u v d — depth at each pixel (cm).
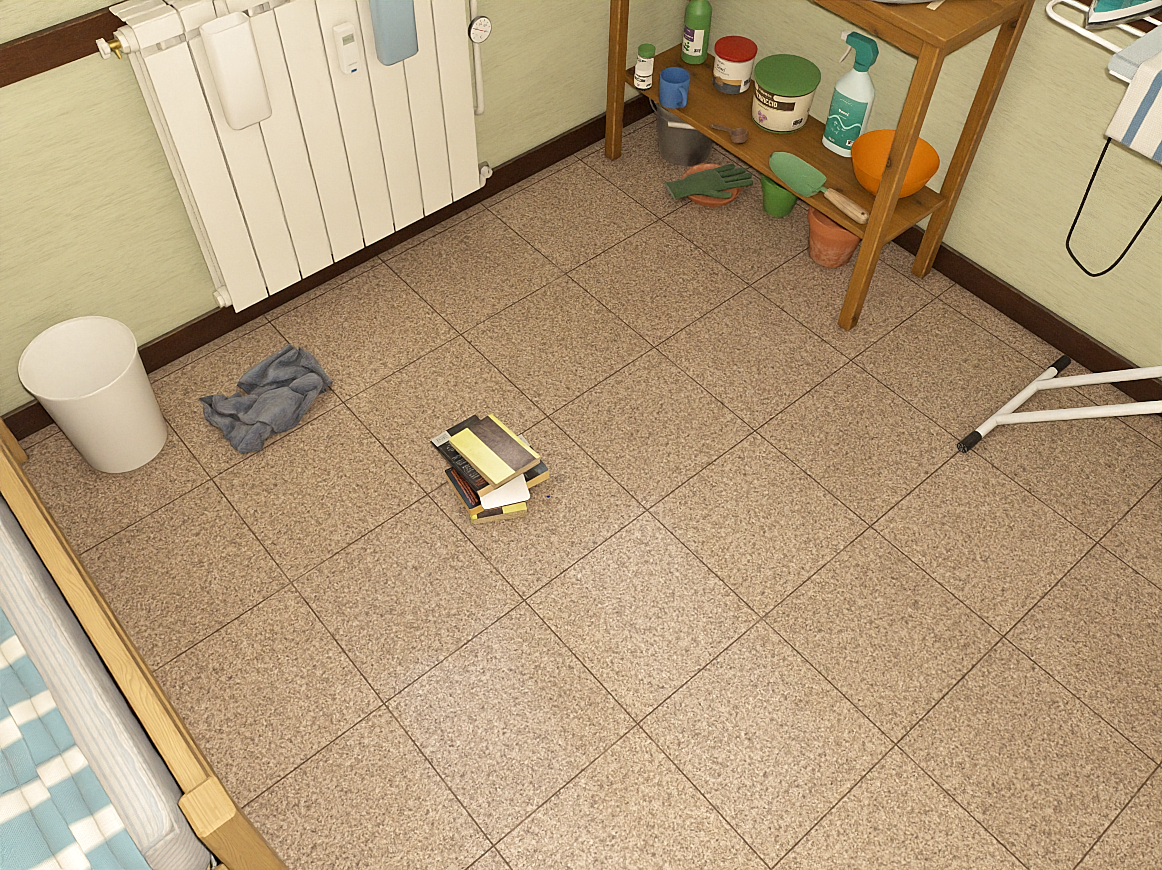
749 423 213.4
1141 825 163.4
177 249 206.0
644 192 259.7
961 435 212.2
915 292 238.4
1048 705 175.7
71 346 197.0
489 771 167.3
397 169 214.9
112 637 123.1
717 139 235.6
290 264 211.5
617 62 244.3
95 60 171.5
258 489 201.4
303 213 205.4
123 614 184.1
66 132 175.9
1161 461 208.7
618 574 190.6
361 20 186.3
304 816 162.5
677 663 179.6
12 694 116.8
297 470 204.4
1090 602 188.3
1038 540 196.5
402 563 191.4
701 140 259.3
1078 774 168.3
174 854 114.2
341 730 171.3
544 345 226.4
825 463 207.2
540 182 261.6
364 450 207.7
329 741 170.1
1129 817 164.1
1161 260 198.7
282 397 209.0
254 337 226.7
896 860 159.5
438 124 214.7
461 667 178.6
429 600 186.7
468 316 231.6
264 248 204.3
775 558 193.2
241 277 205.0
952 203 223.7
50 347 193.7
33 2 159.5
